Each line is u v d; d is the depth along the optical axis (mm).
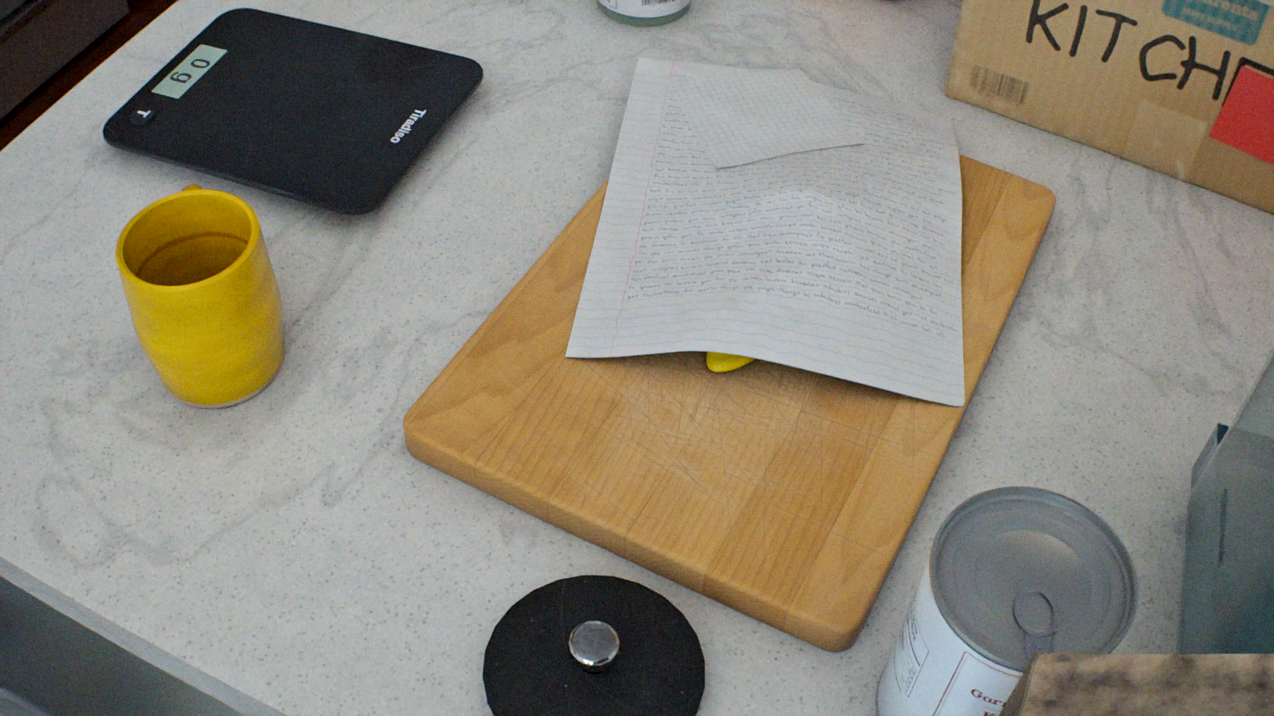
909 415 652
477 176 799
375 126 802
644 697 549
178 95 821
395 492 635
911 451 637
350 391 678
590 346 673
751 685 571
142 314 613
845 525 605
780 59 898
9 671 769
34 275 729
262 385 671
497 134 828
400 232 763
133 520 615
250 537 613
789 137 795
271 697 555
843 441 640
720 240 715
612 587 588
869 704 565
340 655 572
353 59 851
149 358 644
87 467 635
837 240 703
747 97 826
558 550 616
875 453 635
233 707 580
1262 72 746
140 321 620
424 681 565
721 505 611
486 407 646
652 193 758
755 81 839
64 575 590
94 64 2414
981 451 666
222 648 570
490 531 622
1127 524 636
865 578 585
